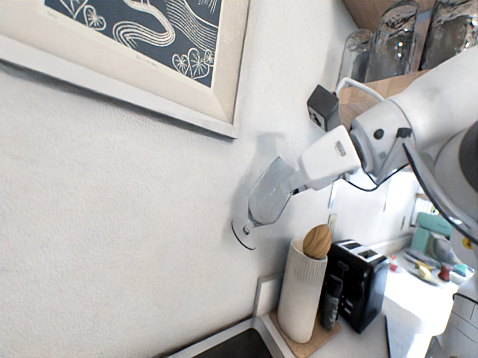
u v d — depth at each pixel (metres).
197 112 0.304
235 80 0.344
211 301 0.431
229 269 0.447
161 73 0.270
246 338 0.437
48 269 0.247
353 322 0.558
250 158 0.423
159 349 0.371
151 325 0.351
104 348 0.307
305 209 0.603
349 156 0.205
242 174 0.418
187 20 0.276
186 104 0.299
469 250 0.384
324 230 0.409
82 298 0.276
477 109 0.191
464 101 0.192
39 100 0.215
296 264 0.460
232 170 0.399
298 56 0.457
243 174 0.419
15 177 0.215
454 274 1.205
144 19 0.245
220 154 0.374
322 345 0.486
